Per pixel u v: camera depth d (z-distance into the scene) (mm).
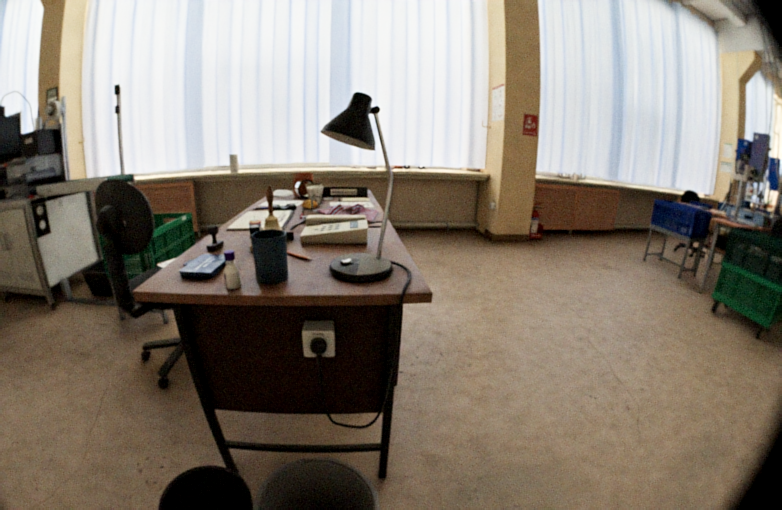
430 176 3660
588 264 2832
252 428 1078
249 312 708
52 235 1752
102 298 1972
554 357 1478
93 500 613
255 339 730
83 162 3297
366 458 975
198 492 637
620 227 4223
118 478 728
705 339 1357
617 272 2597
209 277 658
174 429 1007
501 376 1380
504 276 2583
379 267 695
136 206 961
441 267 2796
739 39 2752
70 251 1957
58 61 2514
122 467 776
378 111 633
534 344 1612
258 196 3848
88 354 1336
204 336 720
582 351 1496
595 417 1032
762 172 1607
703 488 529
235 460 921
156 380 1260
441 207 4055
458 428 1095
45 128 1694
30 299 1781
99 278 1935
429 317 1955
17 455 626
